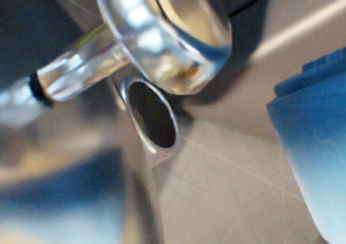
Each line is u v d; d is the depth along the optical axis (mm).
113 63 81
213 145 223
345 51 93
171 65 75
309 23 195
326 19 194
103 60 81
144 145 169
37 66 86
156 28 74
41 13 91
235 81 206
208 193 211
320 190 97
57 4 97
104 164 88
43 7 92
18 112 81
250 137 240
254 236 219
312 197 99
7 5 87
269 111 101
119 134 93
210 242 202
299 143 96
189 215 201
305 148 96
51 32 91
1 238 76
